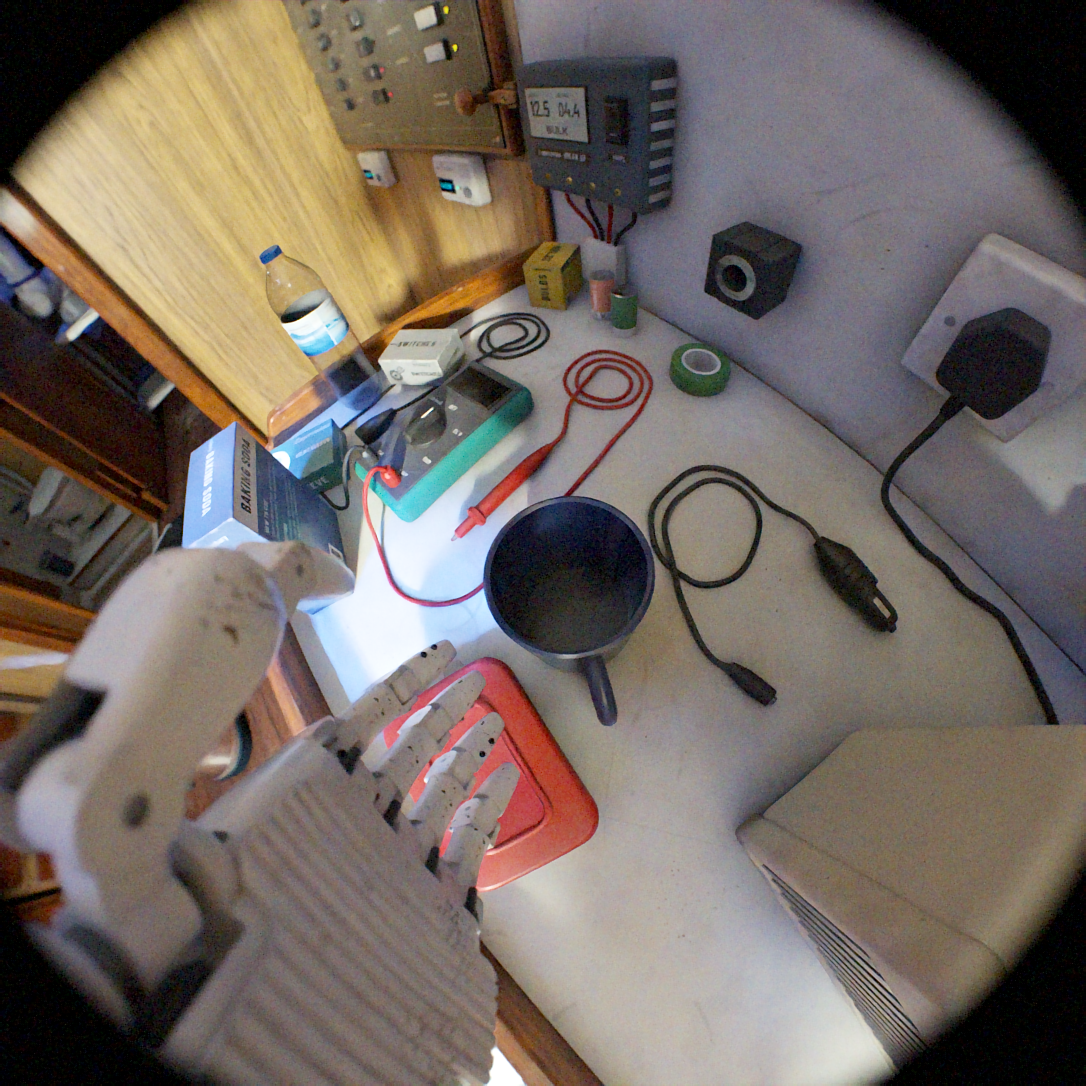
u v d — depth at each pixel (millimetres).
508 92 246
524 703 202
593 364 355
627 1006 152
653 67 158
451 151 383
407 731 129
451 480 309
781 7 106
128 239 447
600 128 215
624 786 213
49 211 339
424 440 299
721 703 224
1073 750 60
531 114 242
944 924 53
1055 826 51
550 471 312
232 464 195
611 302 339
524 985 165
